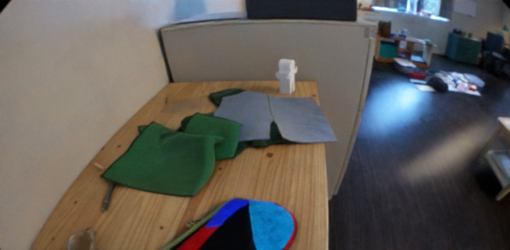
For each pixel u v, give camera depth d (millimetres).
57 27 309
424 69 2898
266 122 477
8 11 186
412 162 1385
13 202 244
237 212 313
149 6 588
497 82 2632
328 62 678
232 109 538
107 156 451
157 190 370
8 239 206
